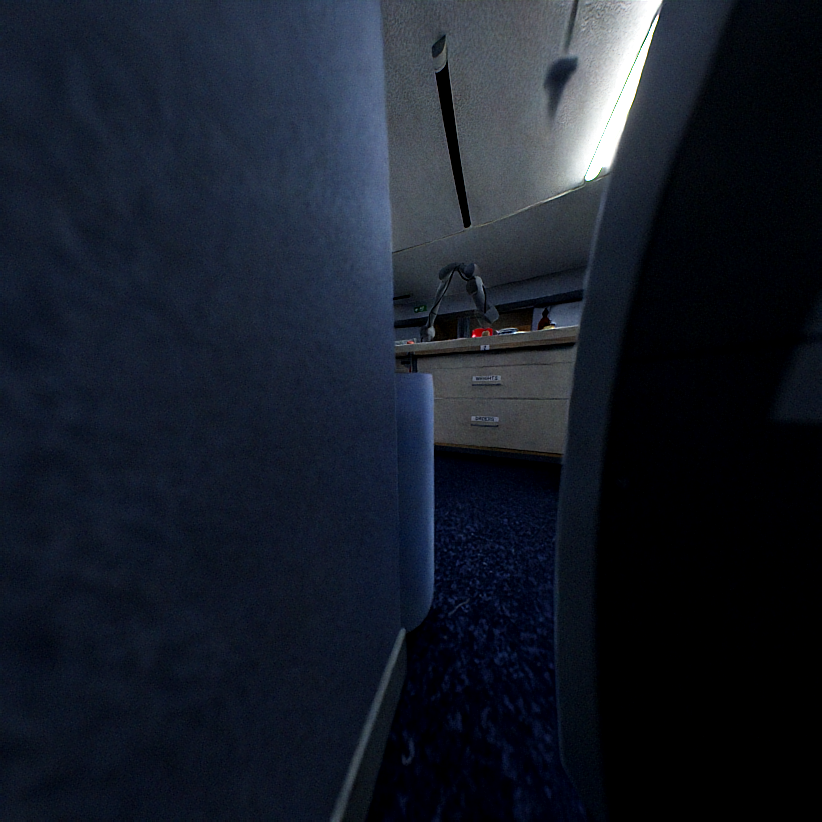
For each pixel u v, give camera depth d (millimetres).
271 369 166
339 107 229
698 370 181
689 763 223
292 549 192
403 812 327
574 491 260
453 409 1478
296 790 229
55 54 108
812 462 155
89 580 110
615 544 234
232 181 148
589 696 280
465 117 1685
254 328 155
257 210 159
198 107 138
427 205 2297
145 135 121
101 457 107
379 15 288
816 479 154
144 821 142
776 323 160
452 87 1560
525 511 921
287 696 205
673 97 199
